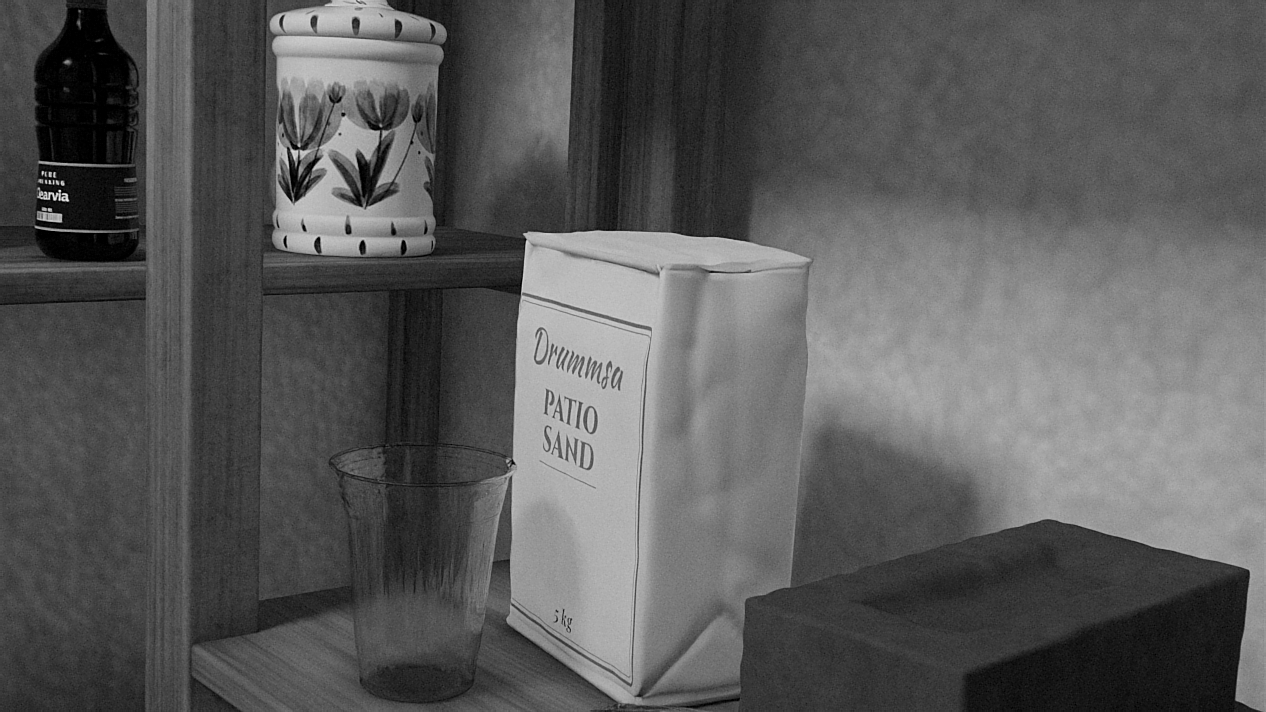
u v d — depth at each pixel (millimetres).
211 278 870
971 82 966
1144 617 614
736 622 841
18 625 1263
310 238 1083
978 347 974
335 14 1056
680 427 803
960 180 977
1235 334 842
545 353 890
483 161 1377
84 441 1274
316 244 1081
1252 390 837
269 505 1387
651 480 801
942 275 993
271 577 1399
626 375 810
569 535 867
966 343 981
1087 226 909
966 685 533
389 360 1420
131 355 1287
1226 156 840
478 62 1374
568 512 867
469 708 822
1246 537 844
